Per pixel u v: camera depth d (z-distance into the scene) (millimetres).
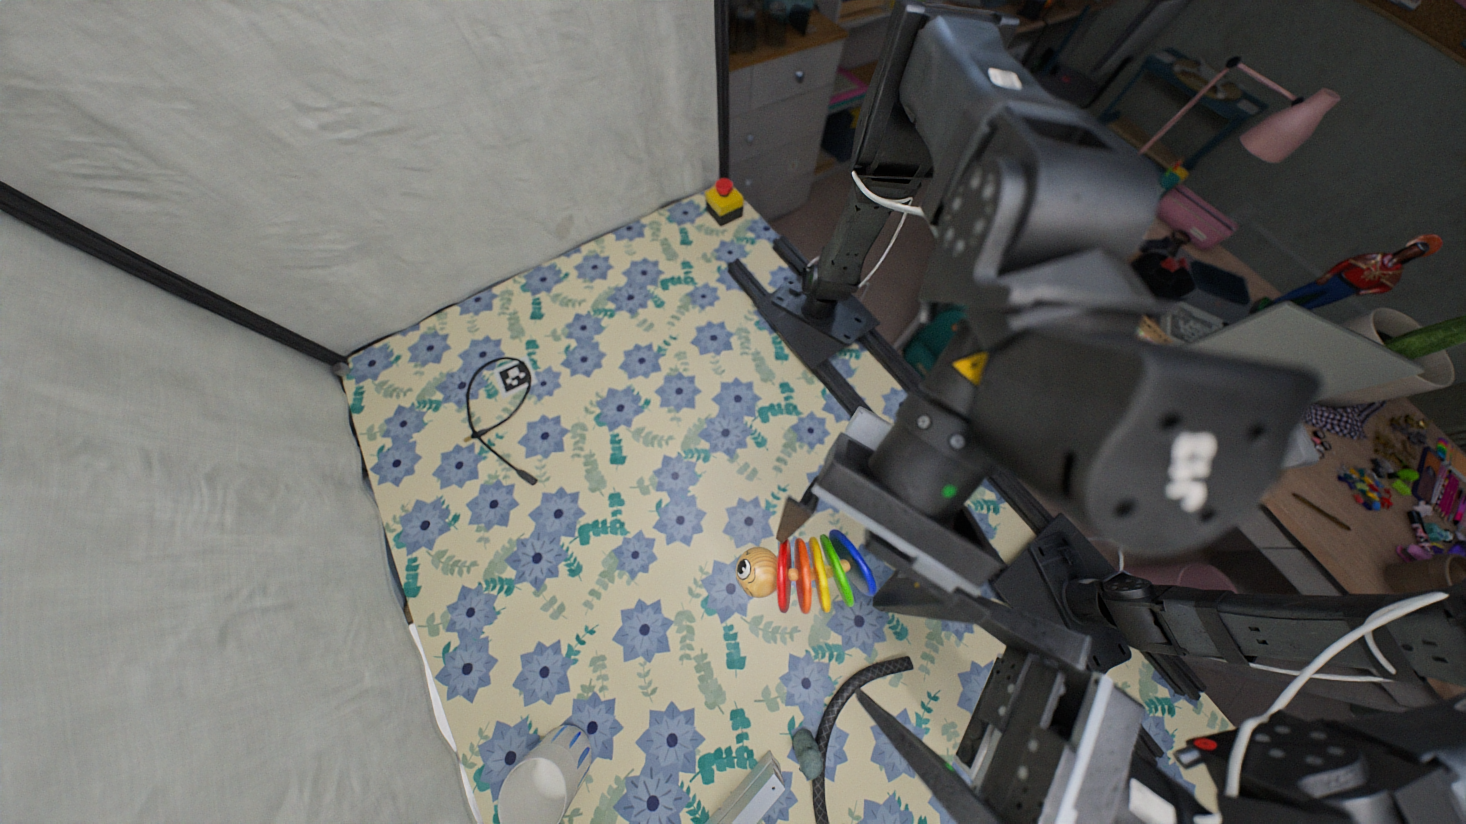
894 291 1834
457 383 655
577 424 632
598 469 603
